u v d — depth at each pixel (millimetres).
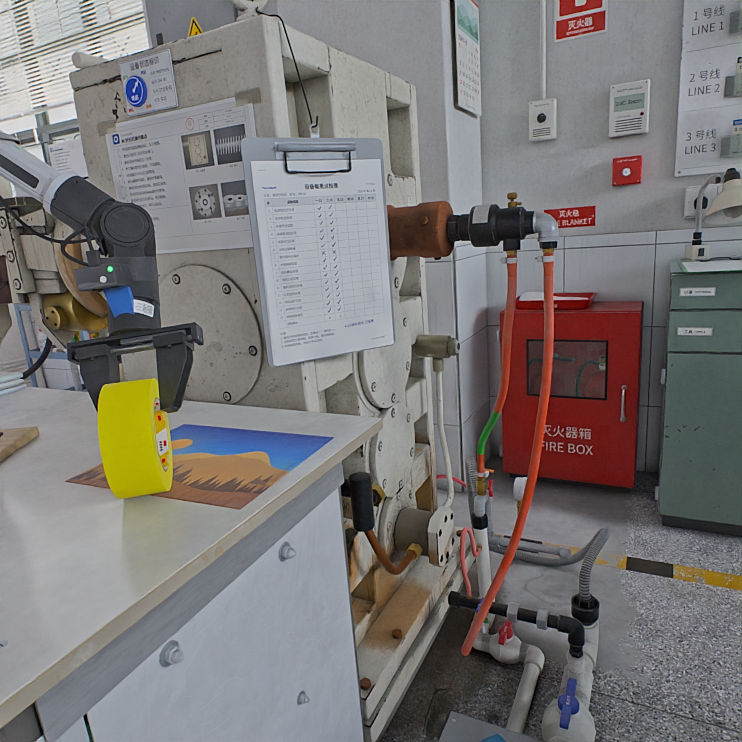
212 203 901
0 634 406
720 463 1631
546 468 2089
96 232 659
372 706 1020
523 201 2127
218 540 512
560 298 2025
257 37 794
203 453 720
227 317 942
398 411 1198
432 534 1156
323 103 957
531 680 1195
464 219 992
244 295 919
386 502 1190
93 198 661
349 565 1076
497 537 1443
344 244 892
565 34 1925
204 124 869
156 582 454
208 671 547
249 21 793
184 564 477
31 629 409
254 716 616
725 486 1641
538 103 1981
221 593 559
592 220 2036
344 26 1873
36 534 548
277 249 842
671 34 1800
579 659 1129
